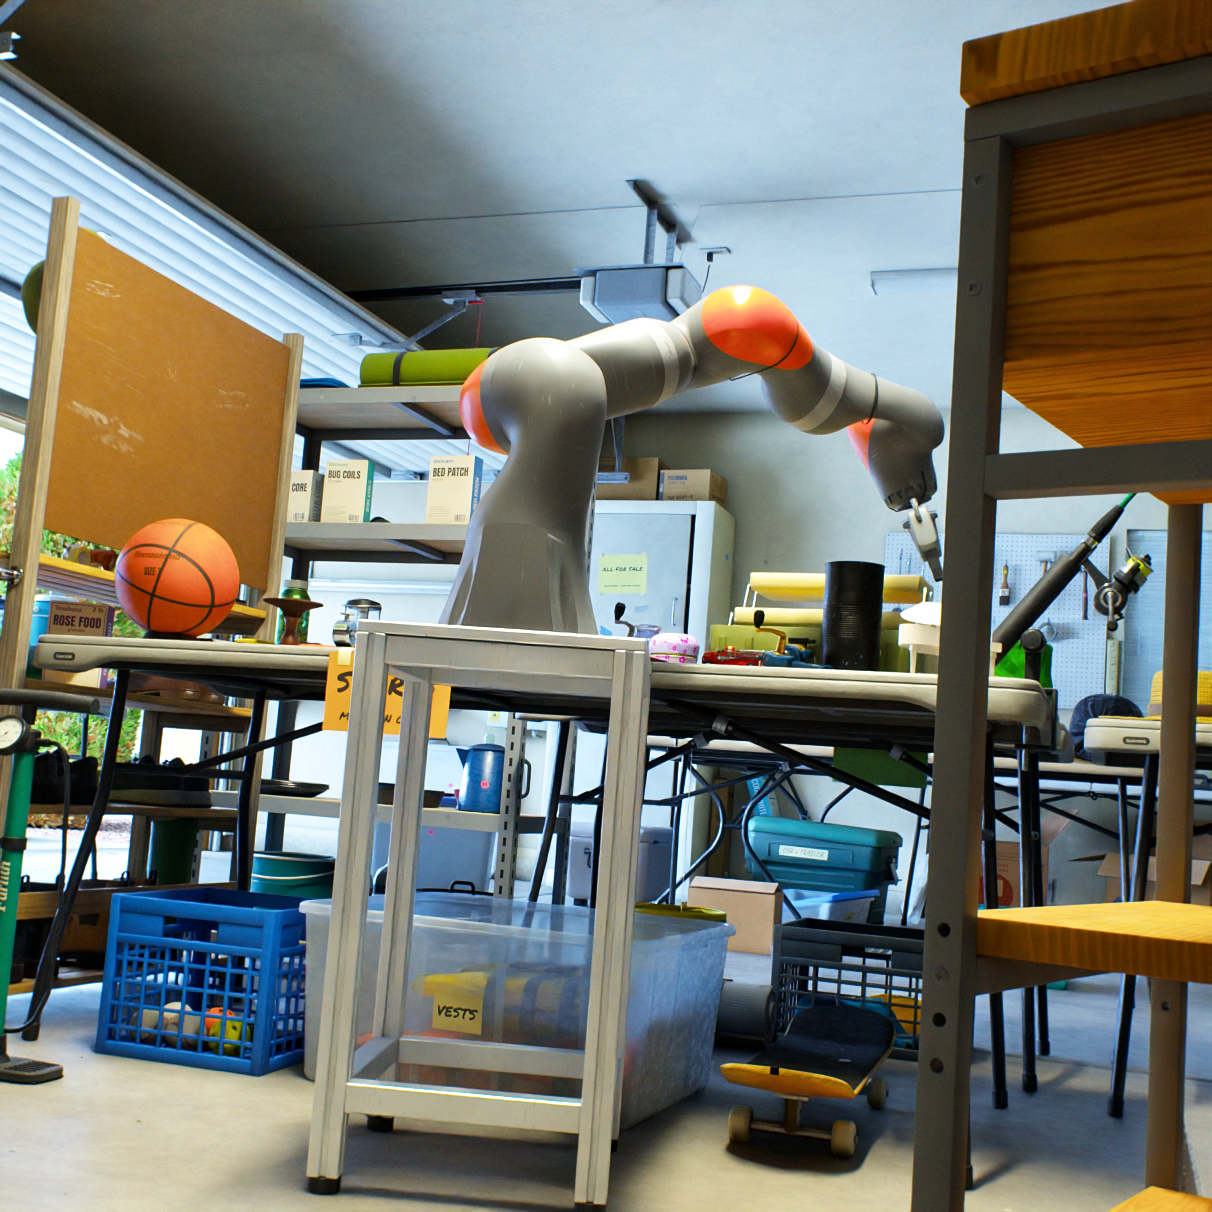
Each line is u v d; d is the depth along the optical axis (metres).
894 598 2.870
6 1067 2.421
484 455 8.250
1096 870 7.782
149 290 3.224
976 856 0.854
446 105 5.048
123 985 2.695
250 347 3.595
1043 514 8.097
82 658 2.781
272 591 3.695
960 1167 0.834
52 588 3.367
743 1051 3.250
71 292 2.991
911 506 2.671
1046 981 0.946
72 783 3.116
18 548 2.888
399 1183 1.986
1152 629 7.882
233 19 4.576
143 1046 2.666
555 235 6.159
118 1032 2.686
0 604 6.568
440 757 8.706
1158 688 3.019
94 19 4.642
